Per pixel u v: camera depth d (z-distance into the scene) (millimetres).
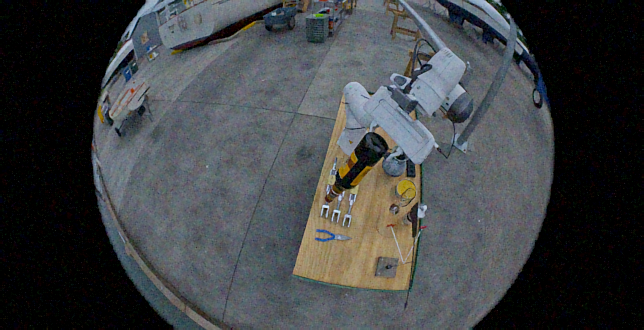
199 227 1572
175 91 3050
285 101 2593
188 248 1415
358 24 4707
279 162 2036
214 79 3098
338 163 1052
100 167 1838
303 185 1884
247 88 2822
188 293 1091
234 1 3615
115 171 1855
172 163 2016
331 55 3379
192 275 1242
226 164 2019
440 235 1515
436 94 336
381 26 4743
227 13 3713
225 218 1658
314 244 806
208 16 3336
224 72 3215
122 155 2091
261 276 1355
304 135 2241
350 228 848
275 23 3956
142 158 2057
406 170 1019
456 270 1254
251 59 3430
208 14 3278
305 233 836
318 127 2309
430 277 1274
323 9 3923
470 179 1850
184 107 2679
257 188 1860
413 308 1103
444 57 311
